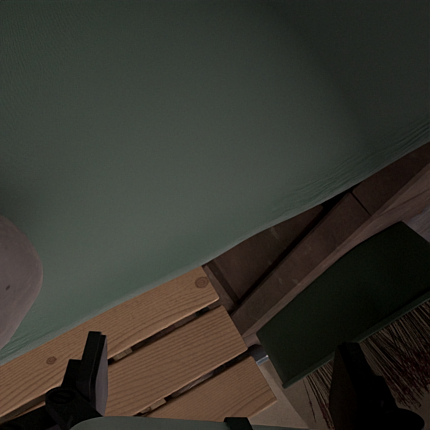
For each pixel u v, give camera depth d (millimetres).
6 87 231
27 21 209
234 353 894
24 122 256
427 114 568
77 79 250
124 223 410
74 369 262
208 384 876
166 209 428
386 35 375
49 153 286
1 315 278
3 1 196
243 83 329
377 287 1185
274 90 357
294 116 407
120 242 436
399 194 998
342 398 243
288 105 386
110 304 519
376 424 211
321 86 388
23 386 822
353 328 1271
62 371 837
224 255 1547
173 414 855
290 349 1486
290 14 295
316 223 1233
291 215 565
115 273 485
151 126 316
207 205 464
